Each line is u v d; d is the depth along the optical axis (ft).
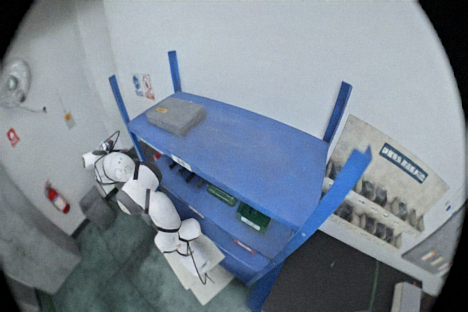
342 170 0.655
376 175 1.561
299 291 2.137
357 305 1.670
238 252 2.950
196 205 2.494
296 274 2.349
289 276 2.344
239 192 1.384
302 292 2.116
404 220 1.242
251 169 1.553
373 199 1.513
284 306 2.003
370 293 1.725
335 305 1.815
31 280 2.020
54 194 3.856
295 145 1.780
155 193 1.837
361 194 1.675
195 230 2.414
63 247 3.851
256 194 1.365
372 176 1.615
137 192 1.663
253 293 3.853
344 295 1.889
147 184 1.775
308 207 1.250
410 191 1.206
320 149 1.734
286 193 1.357
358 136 1.518
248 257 2.874
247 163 1.606
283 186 1.408
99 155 2.126
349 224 1.992
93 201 5.784
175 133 1.953
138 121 2.264
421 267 1.208
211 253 3.266
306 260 2.493
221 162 1.623
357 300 1.737
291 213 1.227
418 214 1.169
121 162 1.648
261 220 2.284
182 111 2.025
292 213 1.226
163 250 2.225
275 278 2.378
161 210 1.761
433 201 0.888
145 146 5.803
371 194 1.605
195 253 2.925
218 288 4.767
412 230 1.138
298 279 2.283
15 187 2.174
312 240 2.737
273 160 1.626
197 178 2.853
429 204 0.961
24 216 2.193
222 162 1.623
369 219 1.840
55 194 3.915
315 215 0.947
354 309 1.640
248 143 1.809
